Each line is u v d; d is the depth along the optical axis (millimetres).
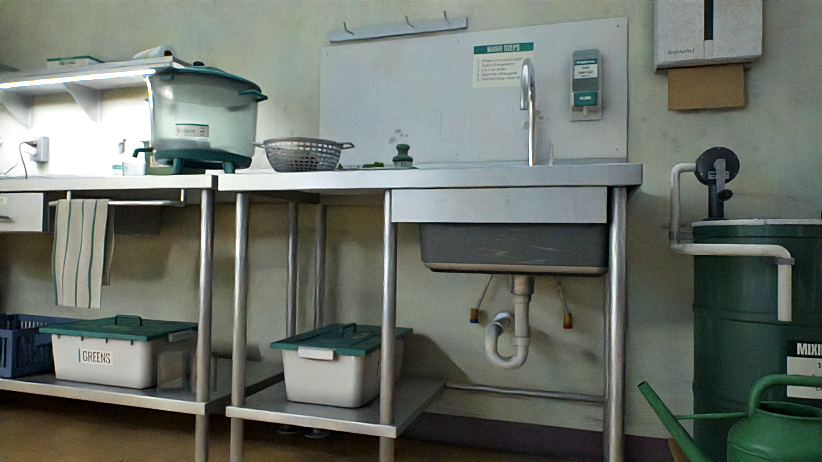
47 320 2216
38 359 1962
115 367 1789
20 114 2623
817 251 1291
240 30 2323
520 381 1938
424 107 2067
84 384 1817
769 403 1233
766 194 1728
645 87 1842
